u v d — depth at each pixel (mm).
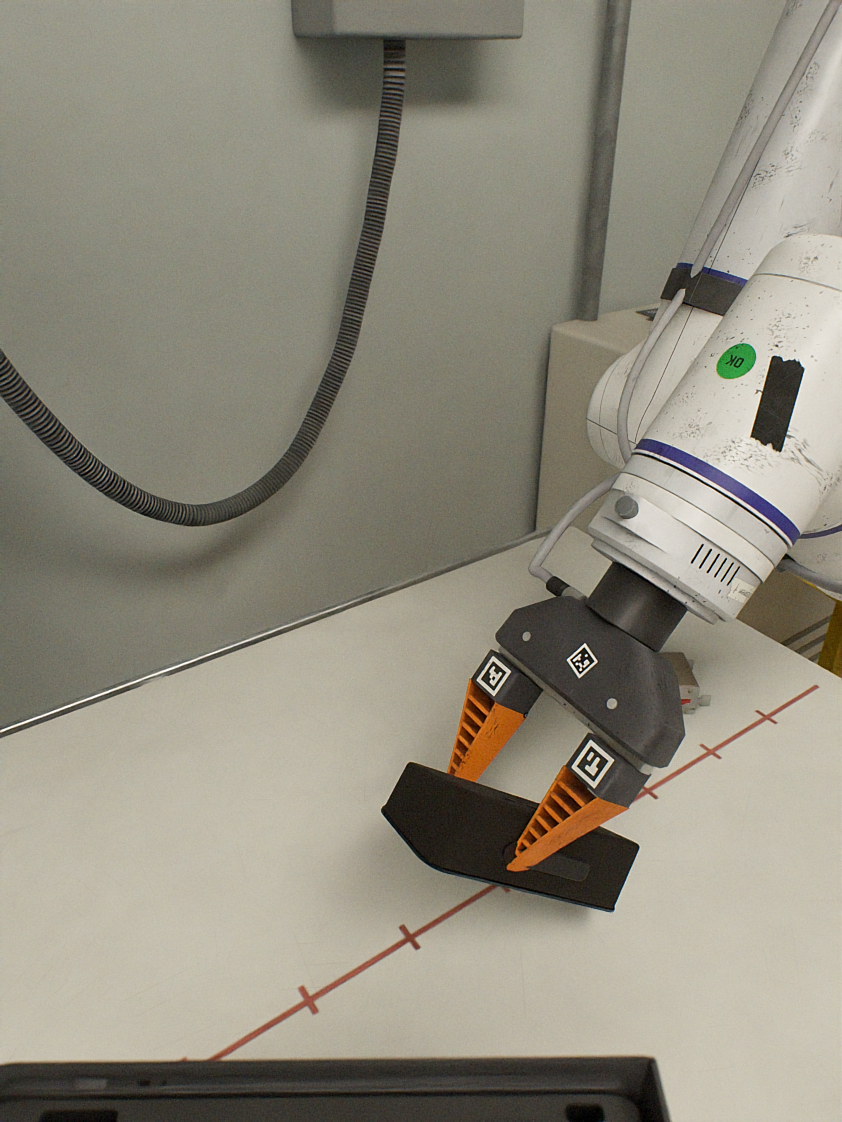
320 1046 474
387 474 1295
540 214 1251
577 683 455
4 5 788
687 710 711
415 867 579
